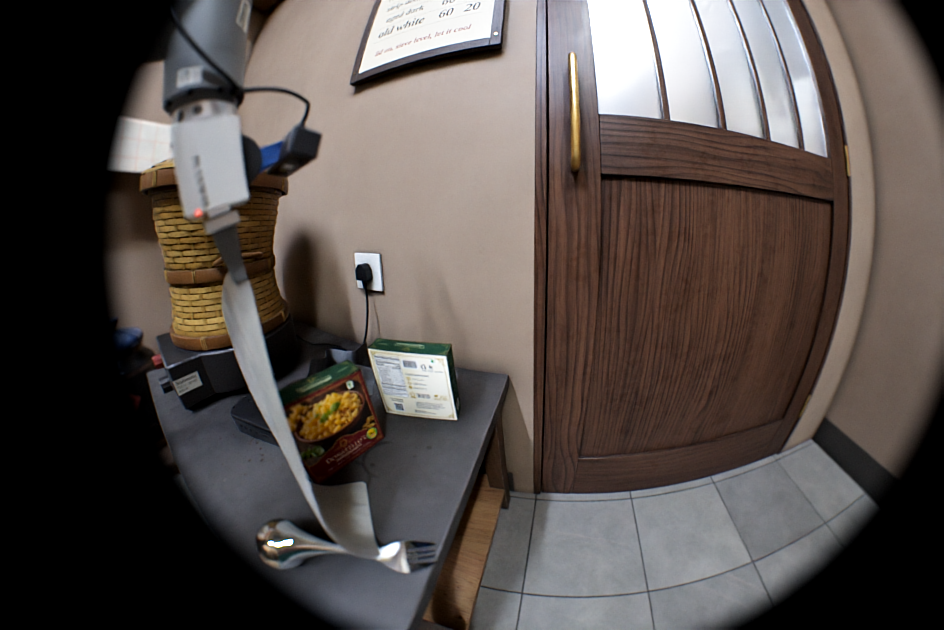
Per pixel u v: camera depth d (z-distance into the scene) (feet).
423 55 1.365
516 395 1.581
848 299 1.184
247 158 0.384
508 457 1.660
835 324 1.221
